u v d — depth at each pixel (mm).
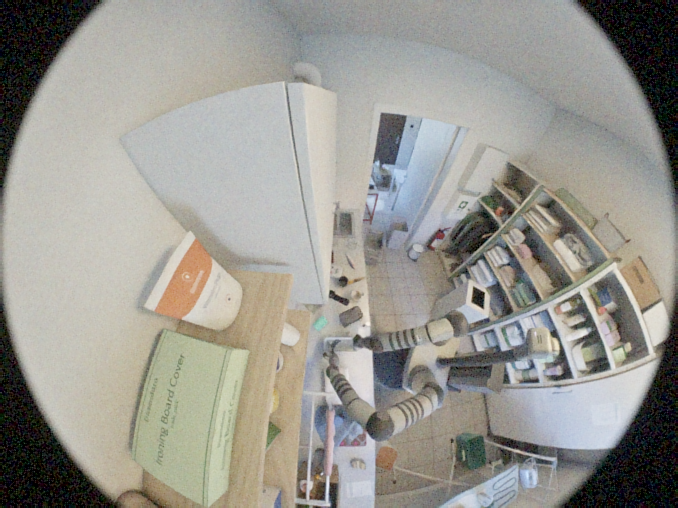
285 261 359
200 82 229
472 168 1370
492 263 1522
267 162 175
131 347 143
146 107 140
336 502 327
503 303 1463
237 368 194
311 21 538
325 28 640
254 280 328
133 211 165
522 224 1293
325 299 574
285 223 259
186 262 189
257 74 432
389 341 613
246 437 148
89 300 92
